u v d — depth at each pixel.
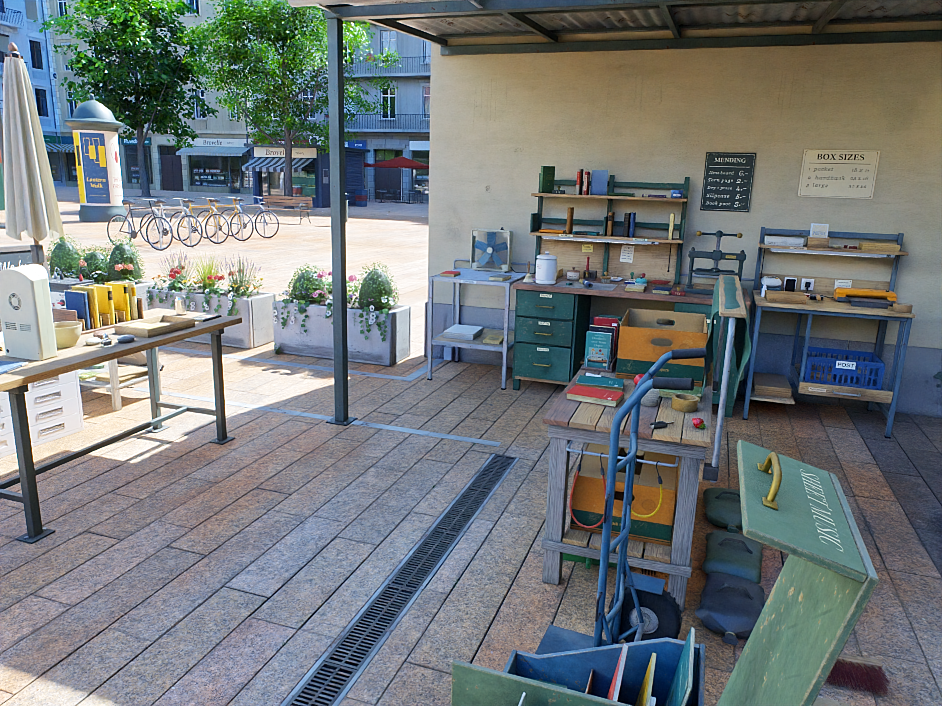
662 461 3.000
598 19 4.975
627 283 5.436
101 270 7.116
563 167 5.680
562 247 5.776
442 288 6.263
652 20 4.994
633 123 5.431
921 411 5.195
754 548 3.039
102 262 7.158
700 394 2.923
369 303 6.075
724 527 3.371
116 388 4.738
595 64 5.427
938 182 4.862
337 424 4.640
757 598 2.675
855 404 5.333
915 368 5.145
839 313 4.636
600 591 2.065
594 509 2.837
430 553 3.092
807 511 0.867
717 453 2.488
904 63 4.776
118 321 3.971
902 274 5.057
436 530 3.292
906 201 4.950
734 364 4.894
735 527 3.321
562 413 2.724
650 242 5.316
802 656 0.856
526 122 5.698
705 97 5.225
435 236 6.176
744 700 1.020
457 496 3.649
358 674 2.324
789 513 0.847
